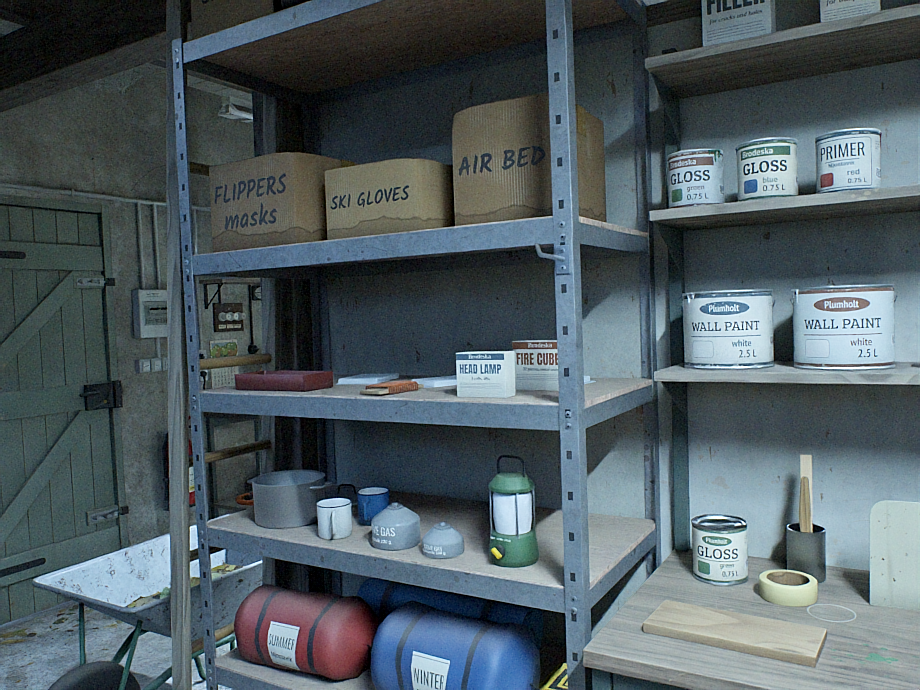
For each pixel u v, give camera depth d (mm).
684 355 1554
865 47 1378
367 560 1606
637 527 1722
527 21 1739
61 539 3642
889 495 1526
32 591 3513
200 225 4365
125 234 3940
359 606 1808
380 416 1566
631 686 1233
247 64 1957
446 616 1635
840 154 1346
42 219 3578
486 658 1505
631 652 1227
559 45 1311
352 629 1760
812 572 1485
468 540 1674
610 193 1796
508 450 1980
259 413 1749
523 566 1483
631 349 1792
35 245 3525
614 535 1668
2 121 3395
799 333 1421
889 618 1310
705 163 1468
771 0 1432
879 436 1530
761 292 1458
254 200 1768
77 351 3727
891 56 1434
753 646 1196
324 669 1729
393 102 2106
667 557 1685
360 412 1593
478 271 1996
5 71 2957
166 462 4066
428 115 2049
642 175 1748
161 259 4132
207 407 1841
